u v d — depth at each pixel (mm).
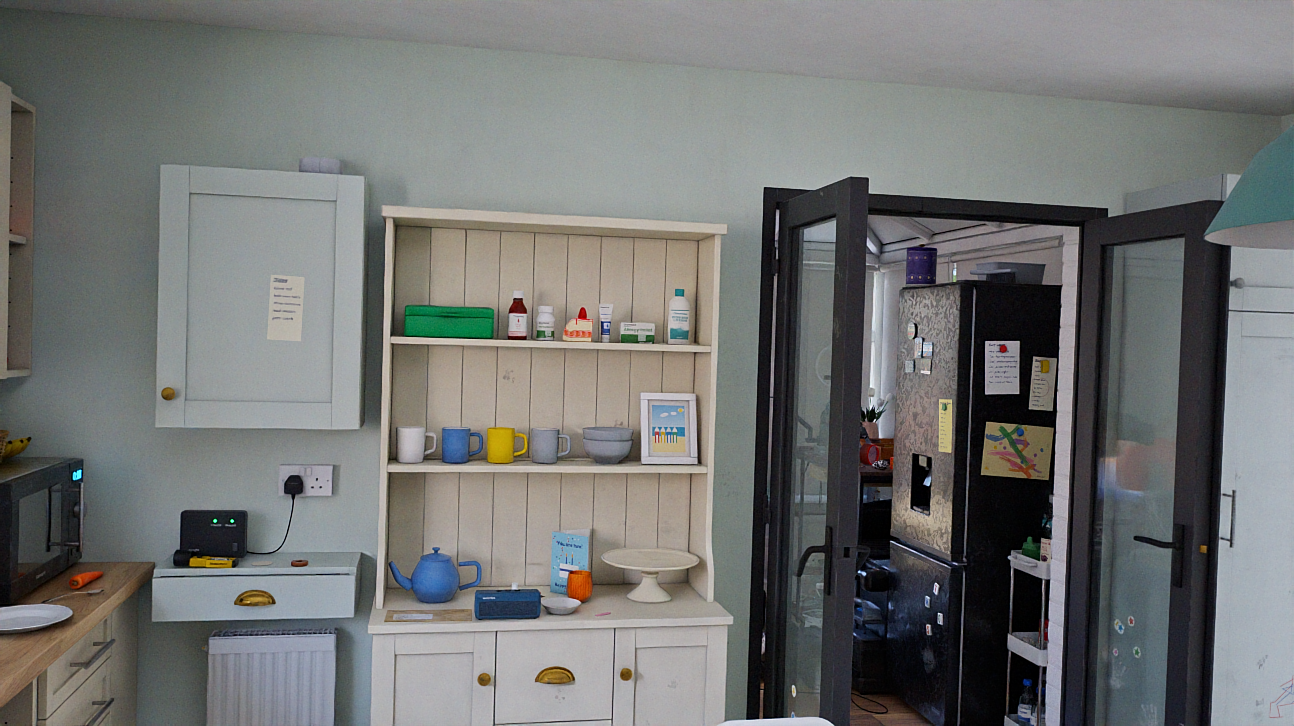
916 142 3280
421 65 2971
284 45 2895
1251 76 3058
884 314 6571
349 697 2980
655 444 2982
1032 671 4139
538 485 3038
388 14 2713
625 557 2968
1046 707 3698
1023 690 4133
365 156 2947
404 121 2966
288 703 2856
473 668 2643
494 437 2878
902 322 4525
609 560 2921
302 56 2905
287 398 2725
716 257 2936
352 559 2870
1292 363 3058
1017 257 5089
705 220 3150
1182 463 2919
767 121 3181
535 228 2910
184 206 2654
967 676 4083
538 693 2678
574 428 3055
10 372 2646
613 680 2722
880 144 3256
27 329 2765
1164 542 2909
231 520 2797
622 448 2929
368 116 2945
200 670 2897
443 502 2985
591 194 3079
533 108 3037
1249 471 3039
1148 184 3449
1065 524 3613
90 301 2814
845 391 2655
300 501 2938
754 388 3196
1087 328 3357
